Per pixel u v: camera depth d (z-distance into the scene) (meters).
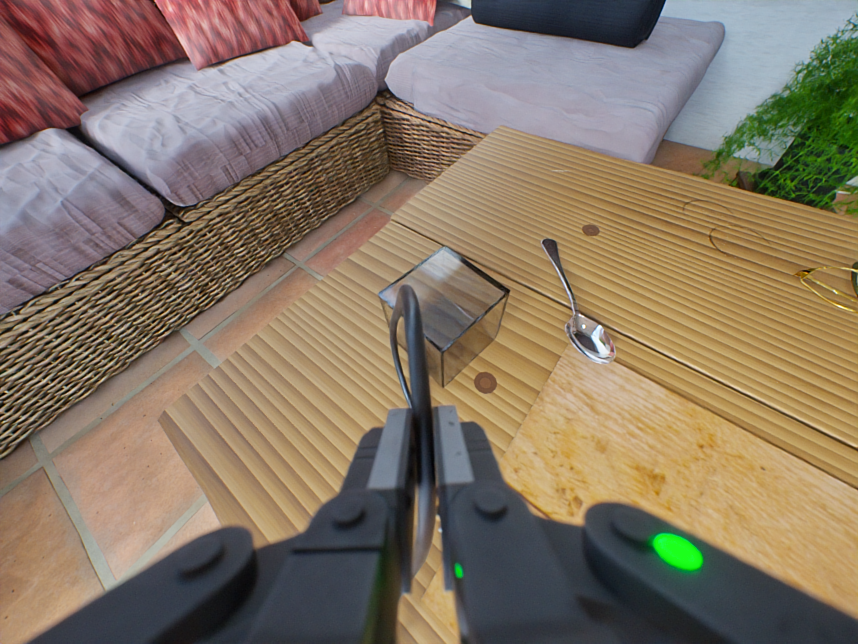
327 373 0.292
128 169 0.837
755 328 0.299
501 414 0.264
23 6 0.801
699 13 1.151
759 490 0.224
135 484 0.743
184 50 1.061
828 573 0.198
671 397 0.263
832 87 0.881
